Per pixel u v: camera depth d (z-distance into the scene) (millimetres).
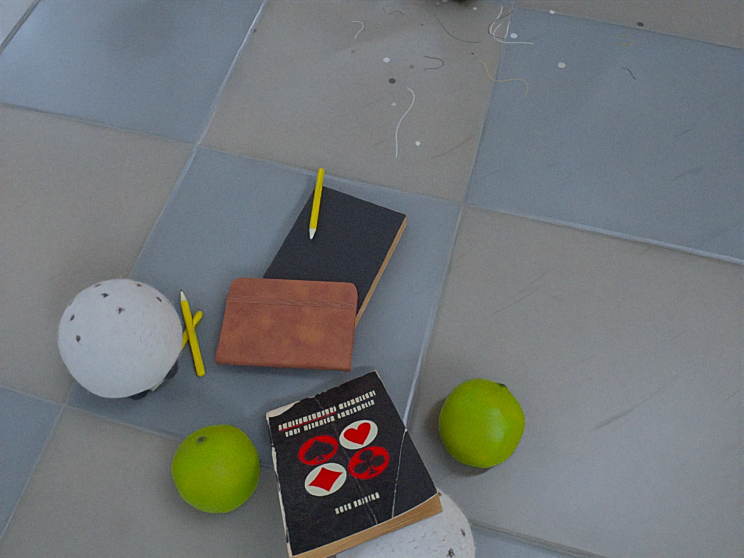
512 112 711
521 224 643
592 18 777
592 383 564
